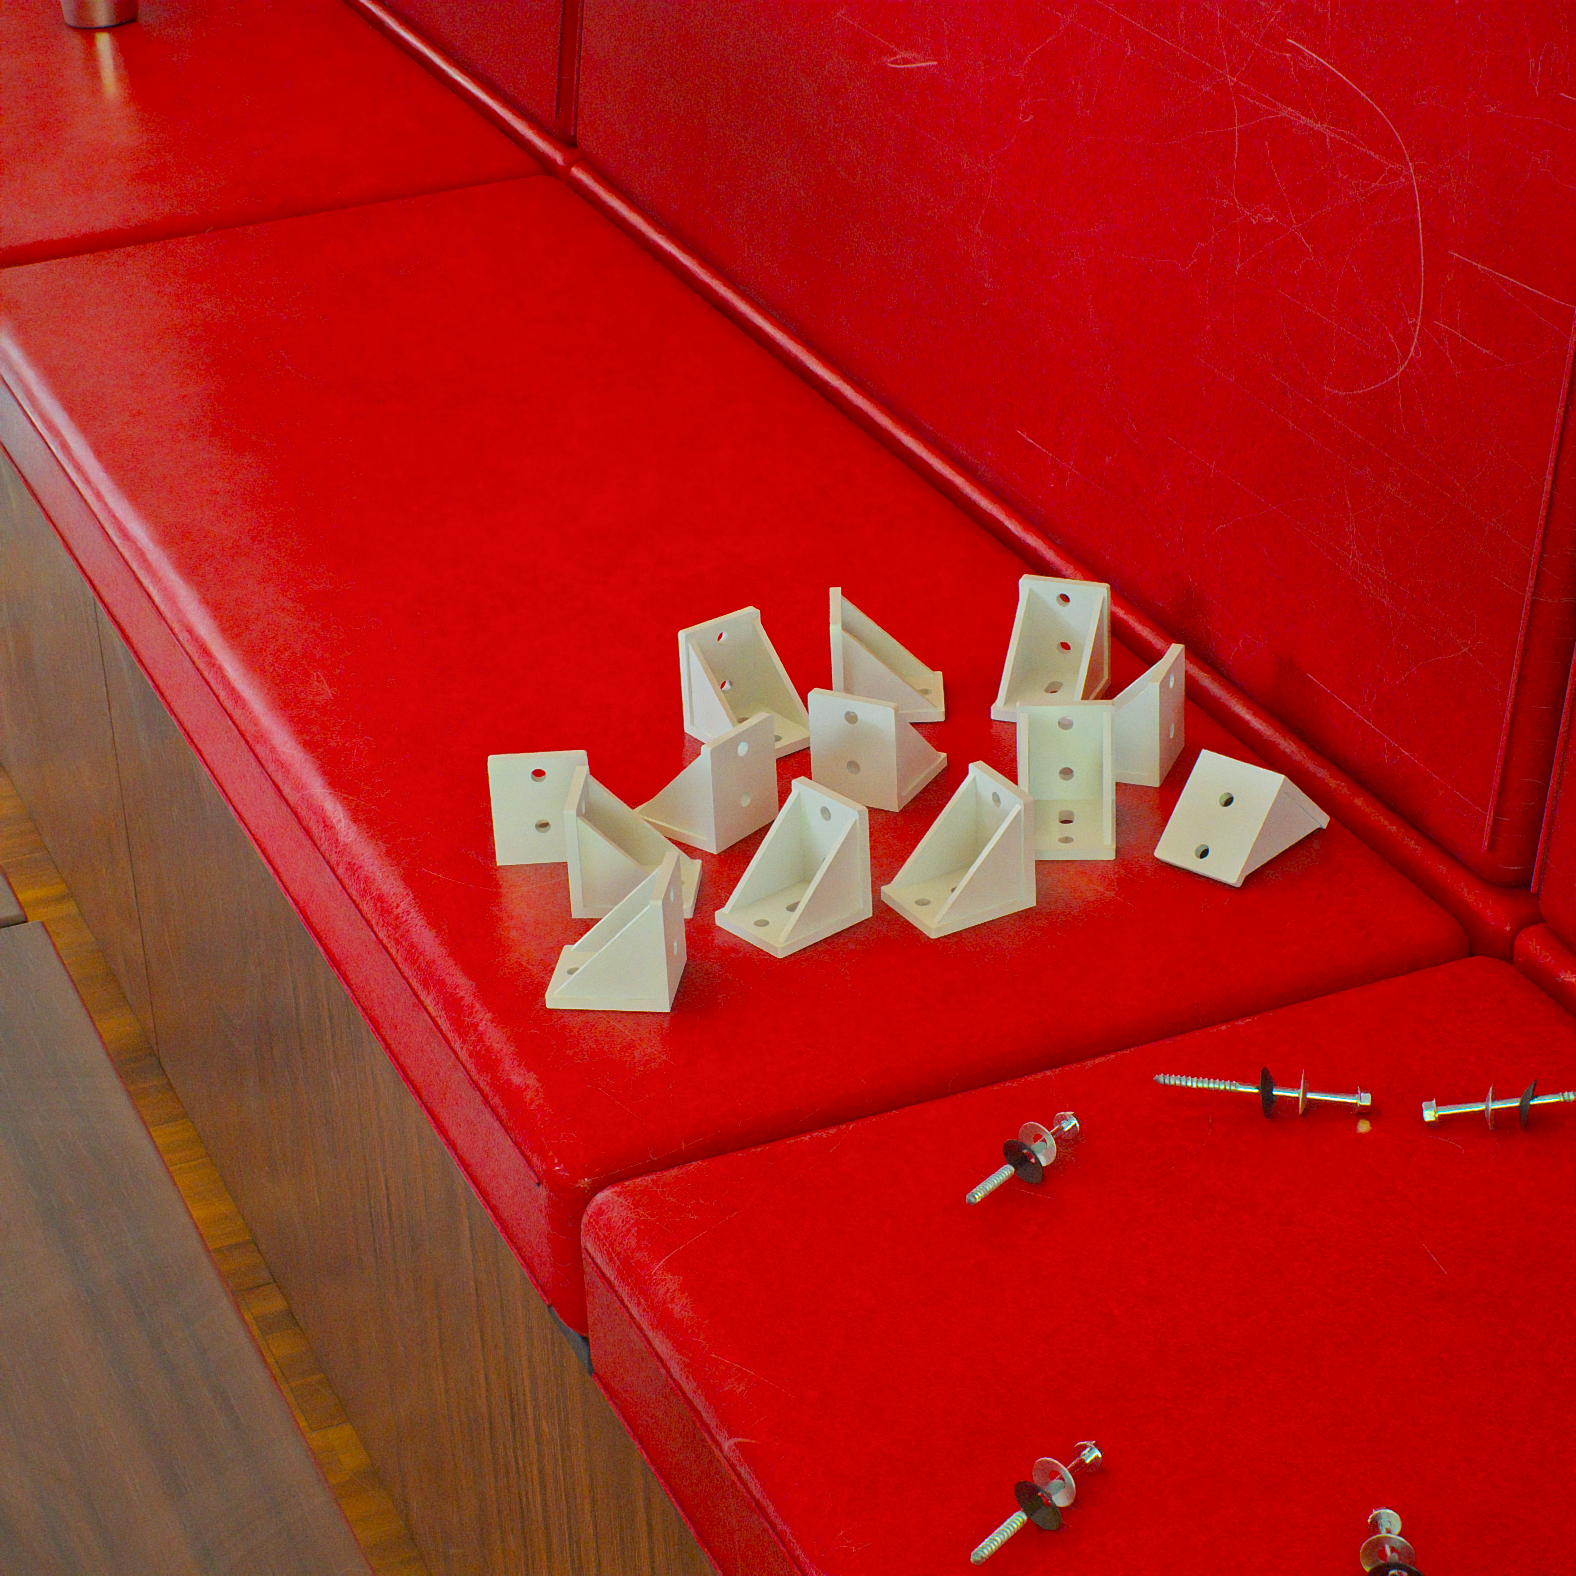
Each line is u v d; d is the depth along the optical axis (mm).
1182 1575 1424
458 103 3127
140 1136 1098
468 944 1876
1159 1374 1541
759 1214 1653
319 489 2402
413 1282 2405
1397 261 1874
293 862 2092
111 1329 1013
